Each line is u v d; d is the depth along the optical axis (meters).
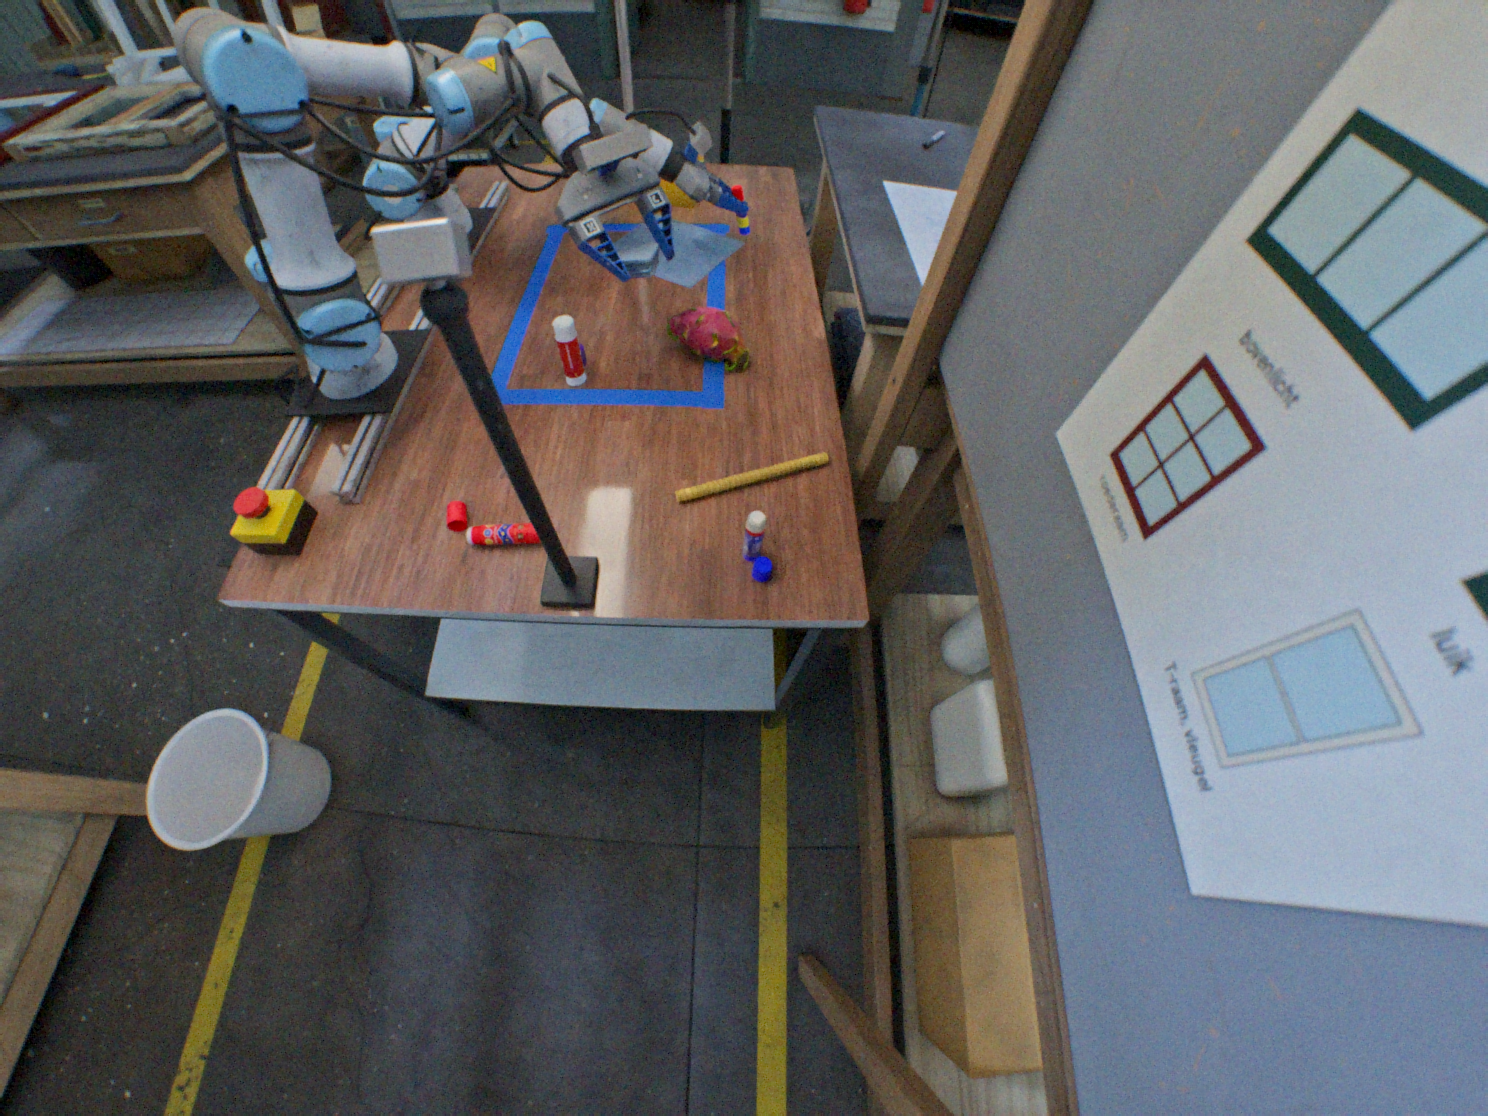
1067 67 0.312
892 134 1.171
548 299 0.849
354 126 2.367
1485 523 0.119
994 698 0.836
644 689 1.050
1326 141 0.157
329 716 1.186
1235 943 0.186
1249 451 0.200
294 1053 0.841
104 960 0.877
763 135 2.943
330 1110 0.802
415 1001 0.911
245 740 1.031
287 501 0.570
